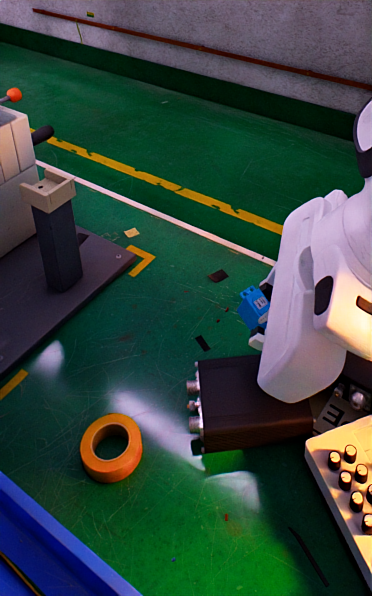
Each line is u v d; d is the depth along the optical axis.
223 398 0.612
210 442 0.587
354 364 0.647
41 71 3.522
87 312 0.770
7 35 3.934
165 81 3.251
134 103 3.107
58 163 2.581
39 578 0.495
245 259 0.857
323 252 0.491
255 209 2.257
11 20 3.863
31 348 0.709
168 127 2.862
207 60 3.033
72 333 0.739
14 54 3.784
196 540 0.526
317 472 0.555
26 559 0.508
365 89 2.580
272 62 2.806
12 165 0.825
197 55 3.059
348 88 2.627
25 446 0.608
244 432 0.586
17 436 0.617
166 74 3.225
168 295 0.795
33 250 0.864
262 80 2.882
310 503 0.553
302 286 0.529
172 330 0.741
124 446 0.606
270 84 2.864
